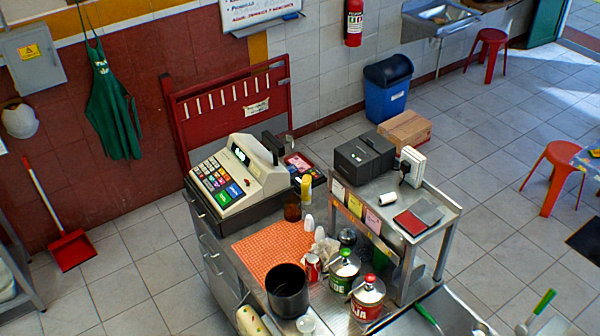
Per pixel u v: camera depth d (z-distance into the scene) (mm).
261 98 3497
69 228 3208
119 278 2992
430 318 1686
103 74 2632
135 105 3007
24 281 2588
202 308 2819
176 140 3287
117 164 3164
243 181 2068
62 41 2526
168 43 2908
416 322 1712
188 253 3141
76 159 2963
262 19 3201
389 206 1639
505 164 3748
